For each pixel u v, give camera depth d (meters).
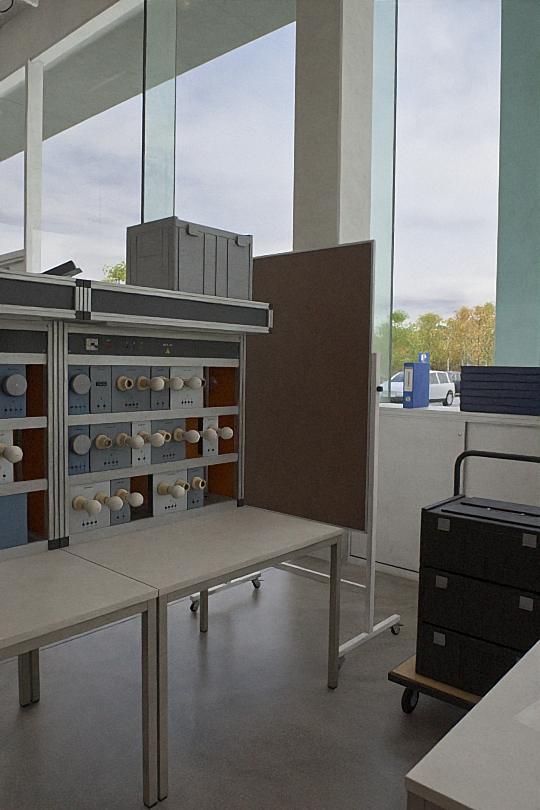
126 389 2.566
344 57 4.421
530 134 5.514
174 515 2.803
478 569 2.325
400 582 4.168
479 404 3.912
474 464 3.929
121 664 2.952
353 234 4.610
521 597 2.207
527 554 2.199
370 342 3.058
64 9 7.922
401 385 23.284
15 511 2.233
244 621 3.491
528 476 3.701
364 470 3.109
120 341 2.534
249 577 3.946
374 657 3.067
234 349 3.043
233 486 3.151
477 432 3.909
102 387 2.491
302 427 3.369
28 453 2.445
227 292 2.816
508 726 1.205
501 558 2.264
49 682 2.761
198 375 2.884
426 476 4.131
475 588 2.335
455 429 3.982
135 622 3.448
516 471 3.749
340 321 3.178
